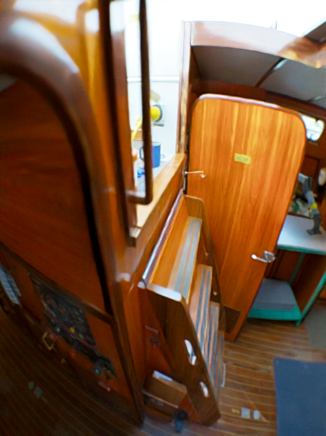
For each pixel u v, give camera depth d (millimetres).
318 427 794
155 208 524
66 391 1176
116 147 307
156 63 846
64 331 644
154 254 604
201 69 1236
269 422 978
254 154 892
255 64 904
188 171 1121
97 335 504
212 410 825
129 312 505
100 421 1052
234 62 966
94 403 1147
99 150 257
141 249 536
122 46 248
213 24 674
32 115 244
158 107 903
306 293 1611
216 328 1109
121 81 267
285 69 818
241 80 1292
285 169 835
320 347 1333
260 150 869
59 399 1114
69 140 226
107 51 232
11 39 98
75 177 261
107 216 308
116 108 272
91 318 462
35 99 229
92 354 617
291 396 1079
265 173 899
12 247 530
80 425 1002
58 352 941
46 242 387
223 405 1150
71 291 440
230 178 1010
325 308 1677
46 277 472
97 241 303
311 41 524
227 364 1407
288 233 1323
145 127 277
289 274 1875
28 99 234
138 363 693
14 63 108
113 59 236
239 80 1305
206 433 1006
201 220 1017
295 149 772
